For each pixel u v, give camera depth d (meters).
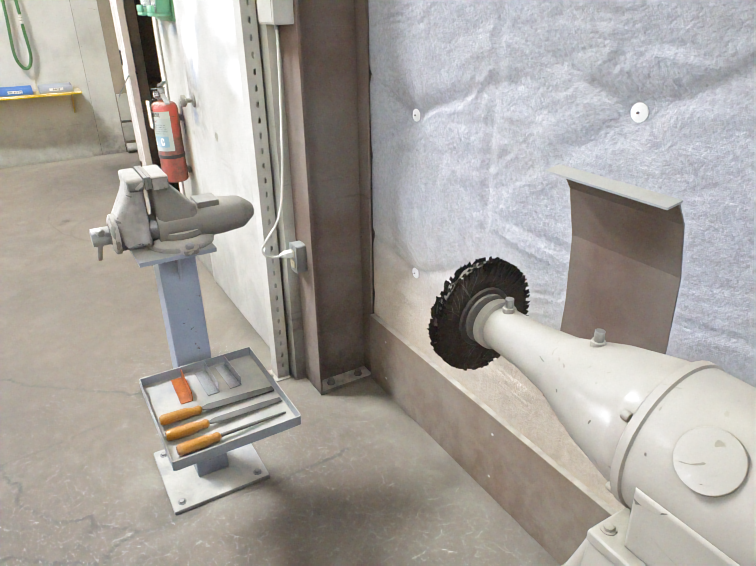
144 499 1.833
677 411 0.501
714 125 0.999
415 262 1.967
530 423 1.604
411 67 1.700
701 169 1.036
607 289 0.910
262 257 2.193
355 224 2.166
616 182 0.792
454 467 1.940
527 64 1.324
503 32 1.370
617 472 0.528
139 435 2.101
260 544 1.678
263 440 2.069
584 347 0.622
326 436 2.084
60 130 5.559
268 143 2.038
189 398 1.592
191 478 1.893
